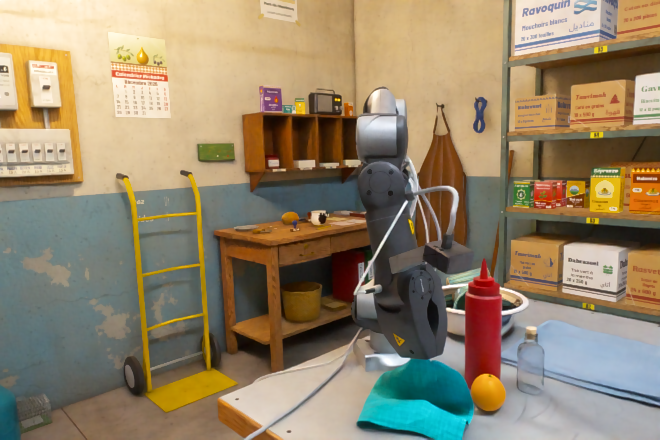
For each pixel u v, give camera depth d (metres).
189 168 2.802
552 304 1.174
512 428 0.660
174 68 2.691
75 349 2.454
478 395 0.691
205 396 2.486
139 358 2.689
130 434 2.173
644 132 1.995
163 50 2.635
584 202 2.329
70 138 2.340
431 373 0.687
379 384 0.767
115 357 2.597
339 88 3.567
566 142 2.621
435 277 0.671
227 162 2.972
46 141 2.215
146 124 2.610
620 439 0.627
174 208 2.757
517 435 0.643
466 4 2.942
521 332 1.002
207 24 2.805
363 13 3.532
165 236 2.733
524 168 2.806
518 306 0.981
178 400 2.451
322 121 3.454
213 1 2.818
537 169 2.710
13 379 2.276
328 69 3.477
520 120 2.391
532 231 2.774
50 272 2.346
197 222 2.646
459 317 0.962
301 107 3.187
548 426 0.662
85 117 2.399
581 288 2.277
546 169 2.715
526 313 1.116
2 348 2.235
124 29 2.491
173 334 2.817
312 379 0.821
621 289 2.209
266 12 3.074
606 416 0.682
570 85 2.571
